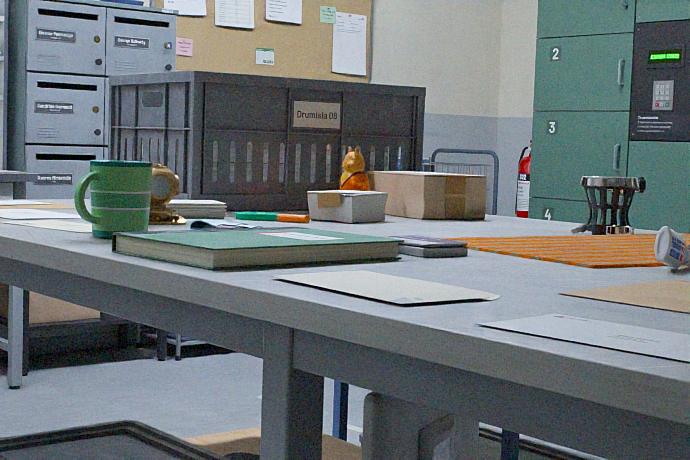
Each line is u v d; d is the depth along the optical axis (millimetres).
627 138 5142
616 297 1144
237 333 1275
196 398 4076
